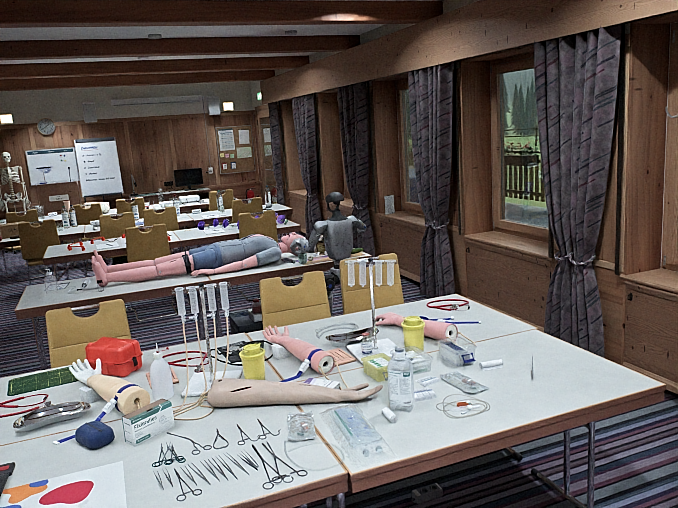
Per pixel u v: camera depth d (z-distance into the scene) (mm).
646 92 3724
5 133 10791
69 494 1870
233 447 2081
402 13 5299
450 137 5459
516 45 4301
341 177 9027
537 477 3028
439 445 2000
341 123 7572
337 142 8912
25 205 10786
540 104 4169
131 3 4510
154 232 6033
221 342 3134
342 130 7581
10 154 10874
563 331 4325
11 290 7867
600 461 3147
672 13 3302
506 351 2748
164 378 2475
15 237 7210
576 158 3962
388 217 7042
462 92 5350
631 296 3895
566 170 4077
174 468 1967
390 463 1918
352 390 2376
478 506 2855
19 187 11013
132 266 4782
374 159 7225
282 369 2726
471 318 3229
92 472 1986
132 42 6243
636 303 3868
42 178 11094
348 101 7345
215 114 11853
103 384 2444
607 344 4149
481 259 5424
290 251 5040
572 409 2176
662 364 3746
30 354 5389
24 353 5426
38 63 7584
